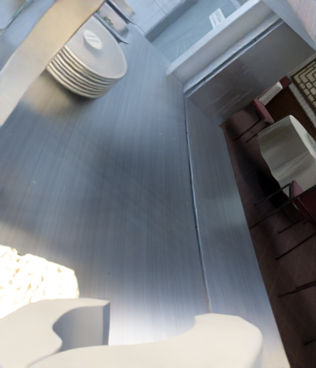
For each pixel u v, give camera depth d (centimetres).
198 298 38.7
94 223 33.3
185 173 62.6
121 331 24.6
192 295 38.3
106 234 33.8
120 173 44.6
